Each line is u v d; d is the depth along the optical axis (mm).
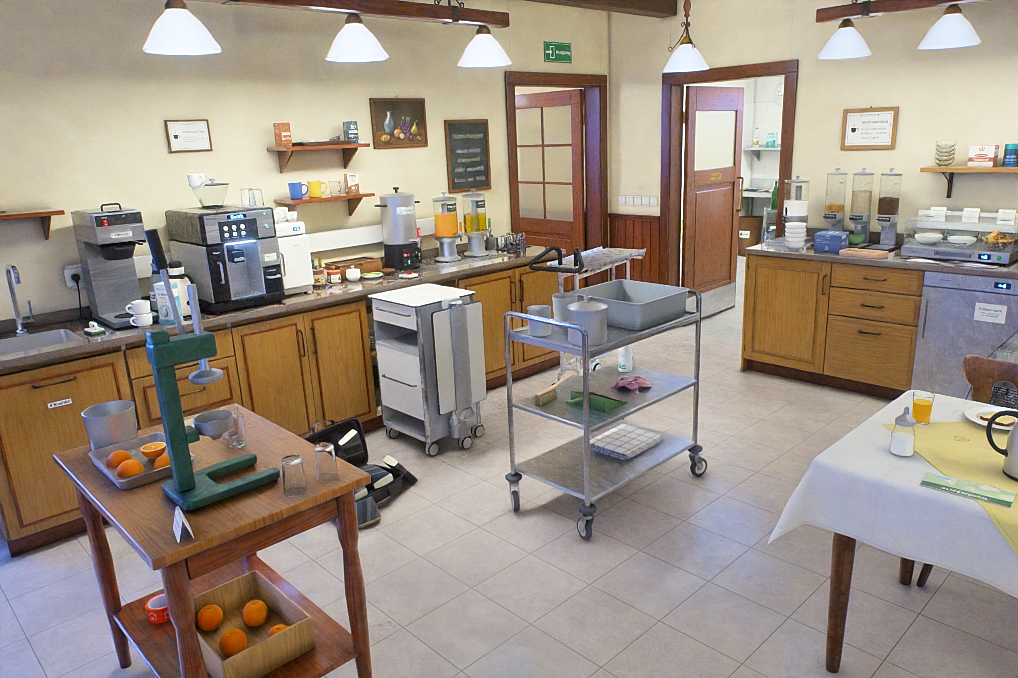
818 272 4744
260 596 2496
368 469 3658
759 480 3673
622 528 3282
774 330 5050
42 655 2607
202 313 3743
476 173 5444
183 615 1806
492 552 3135
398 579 2970
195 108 3999
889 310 4469
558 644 2555
